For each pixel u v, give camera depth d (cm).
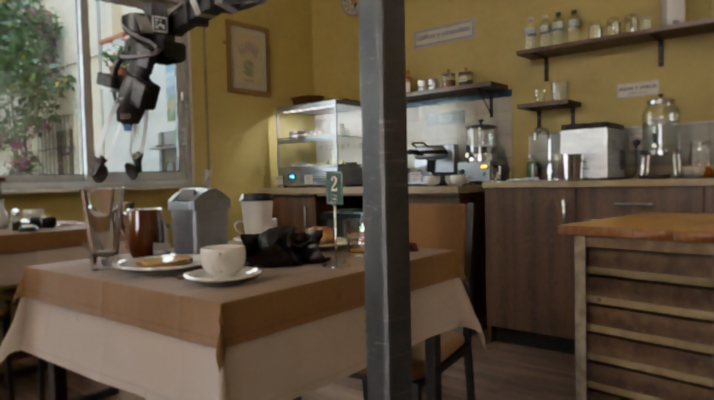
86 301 112.5
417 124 416.9
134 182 364.0
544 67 354.2
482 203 339.6
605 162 294.9
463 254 178.5
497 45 374.4
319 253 123.0
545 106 337.1
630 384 189.1
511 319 308.9
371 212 60.0
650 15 315.4
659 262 180.7
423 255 133.4
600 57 333.3
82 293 113.6
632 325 187.8
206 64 401.3
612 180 270.2
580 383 197.7
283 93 457.0
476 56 384.5
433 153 364.1
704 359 172.3
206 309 88.4
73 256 237.5
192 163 395.7
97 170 113.9
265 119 442.9
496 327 323.5
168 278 109.8
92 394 247.1
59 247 233.5
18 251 221.7
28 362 304.5
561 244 289.5
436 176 330.1
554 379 260.6
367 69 59.6
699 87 301.8
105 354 108.6
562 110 348.9
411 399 61.2
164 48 110.7
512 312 308.4
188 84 393.8
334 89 468.4
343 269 115.6
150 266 113.2
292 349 97.8
